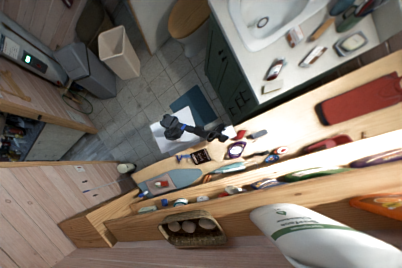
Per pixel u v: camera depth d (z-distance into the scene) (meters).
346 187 0.318
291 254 0.258
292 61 0.748
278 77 0.795
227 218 0.485
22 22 1.399
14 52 1.344
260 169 0.662
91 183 1.673
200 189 0.846
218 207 0.481
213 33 0.945
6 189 0.954
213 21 0.868
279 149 0.852
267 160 0.937
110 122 2.287
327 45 0.680
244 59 0.821
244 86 0.947
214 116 1.619
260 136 0.881
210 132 0.707
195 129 0.728
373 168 0.289
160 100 1.801
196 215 0.461
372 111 0.655
